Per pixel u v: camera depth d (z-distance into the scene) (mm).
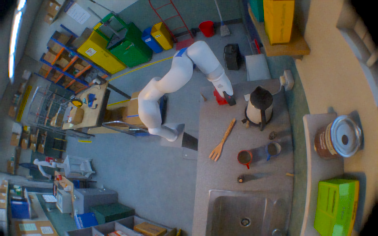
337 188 148
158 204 1851
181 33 2633
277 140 700
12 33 840
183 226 1597
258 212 748
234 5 1813
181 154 1934
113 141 2657
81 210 1576
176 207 1727
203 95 1002
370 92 105
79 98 2145
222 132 866
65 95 3994
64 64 2913
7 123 2125
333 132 179
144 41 2507
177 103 2215
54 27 1966
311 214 211
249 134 787
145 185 2039
